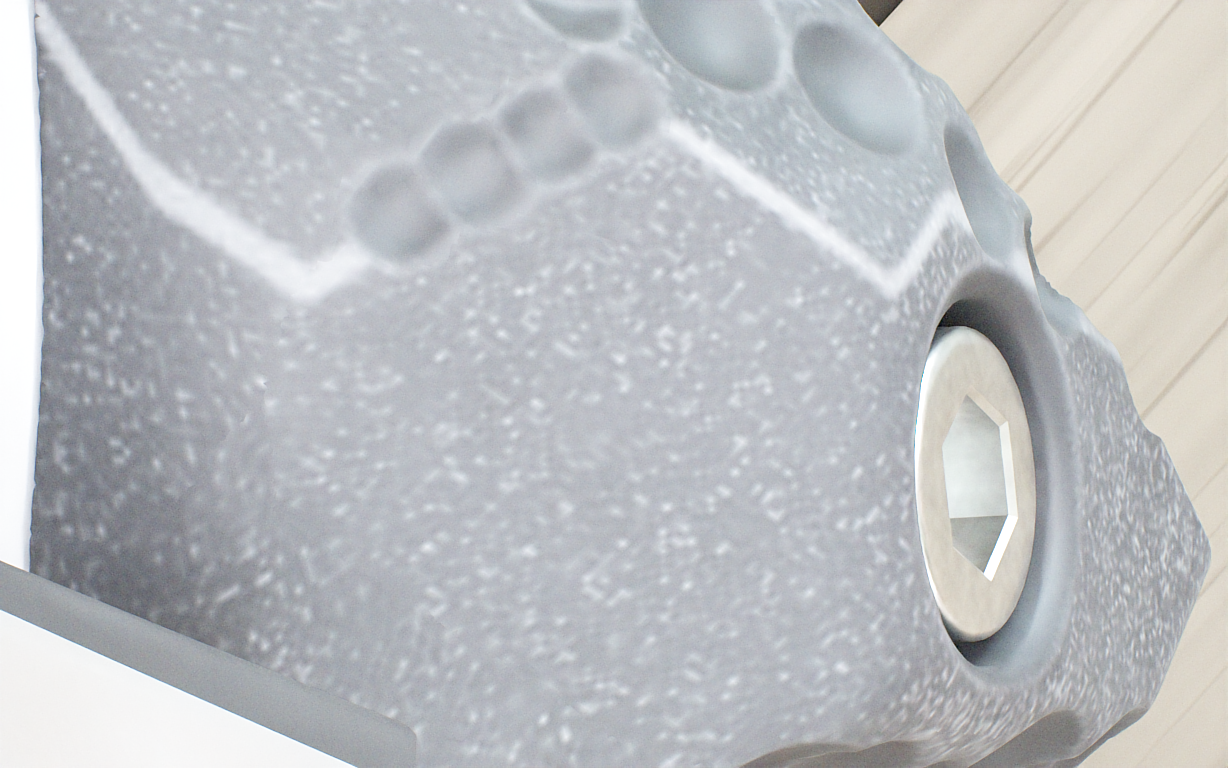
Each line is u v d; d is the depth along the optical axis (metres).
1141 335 0.155
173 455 0.089
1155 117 0.160
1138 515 0.112
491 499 0.090
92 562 0.089
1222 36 0.160
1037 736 0.108
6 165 0.089
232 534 0.089
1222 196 0.156
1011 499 0.104
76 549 0.090
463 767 0.092
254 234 0.089
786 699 0.093
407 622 0.090
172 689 0.071
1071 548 0.106
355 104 0.090
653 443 0.092
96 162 0.090
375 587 0.090
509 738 0.092
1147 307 0.156
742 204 0.093
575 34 0.092
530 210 0.090
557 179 0.091
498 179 0.091
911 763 0.100
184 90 0.090
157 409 0.089
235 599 0.089
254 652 0.090
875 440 0.094
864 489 0.094
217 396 0.089
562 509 0.091
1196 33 0.160
